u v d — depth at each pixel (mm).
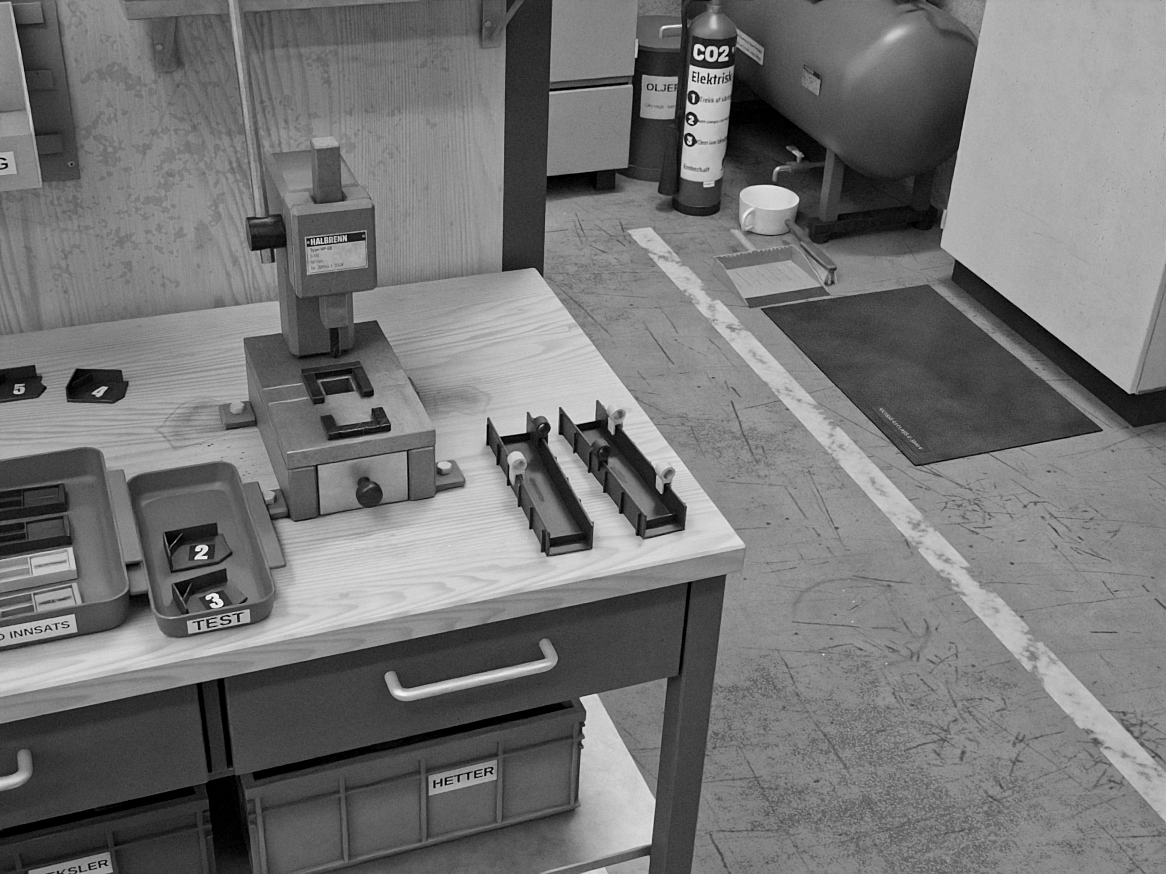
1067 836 2405
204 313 1866
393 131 1868
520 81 1893
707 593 1572
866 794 2462
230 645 1349
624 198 4444
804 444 3351
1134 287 3324
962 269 4023
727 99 4199
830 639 2788
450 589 1431
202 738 1429
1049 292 3608
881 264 4147
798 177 4640
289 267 1490
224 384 1726
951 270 4136
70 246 1796
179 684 1346
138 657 1330
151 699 1382
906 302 3951
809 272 4054
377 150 1874
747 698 2643
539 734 1775
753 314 3863
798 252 4090
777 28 4199
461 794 1780
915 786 2482
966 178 3854
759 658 2734
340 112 1831
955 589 2932
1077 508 3188
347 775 1688
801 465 3278
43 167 1730
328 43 1781
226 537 1476
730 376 3590
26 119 1655
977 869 2338
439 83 1857
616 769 1931
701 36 4086
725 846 2354
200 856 1680
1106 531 3122
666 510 1551
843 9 4021
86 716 1365
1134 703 2679
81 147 1740
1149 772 2534
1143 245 3276
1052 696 2684
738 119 4898
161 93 1740
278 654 1369
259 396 1593
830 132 4010
